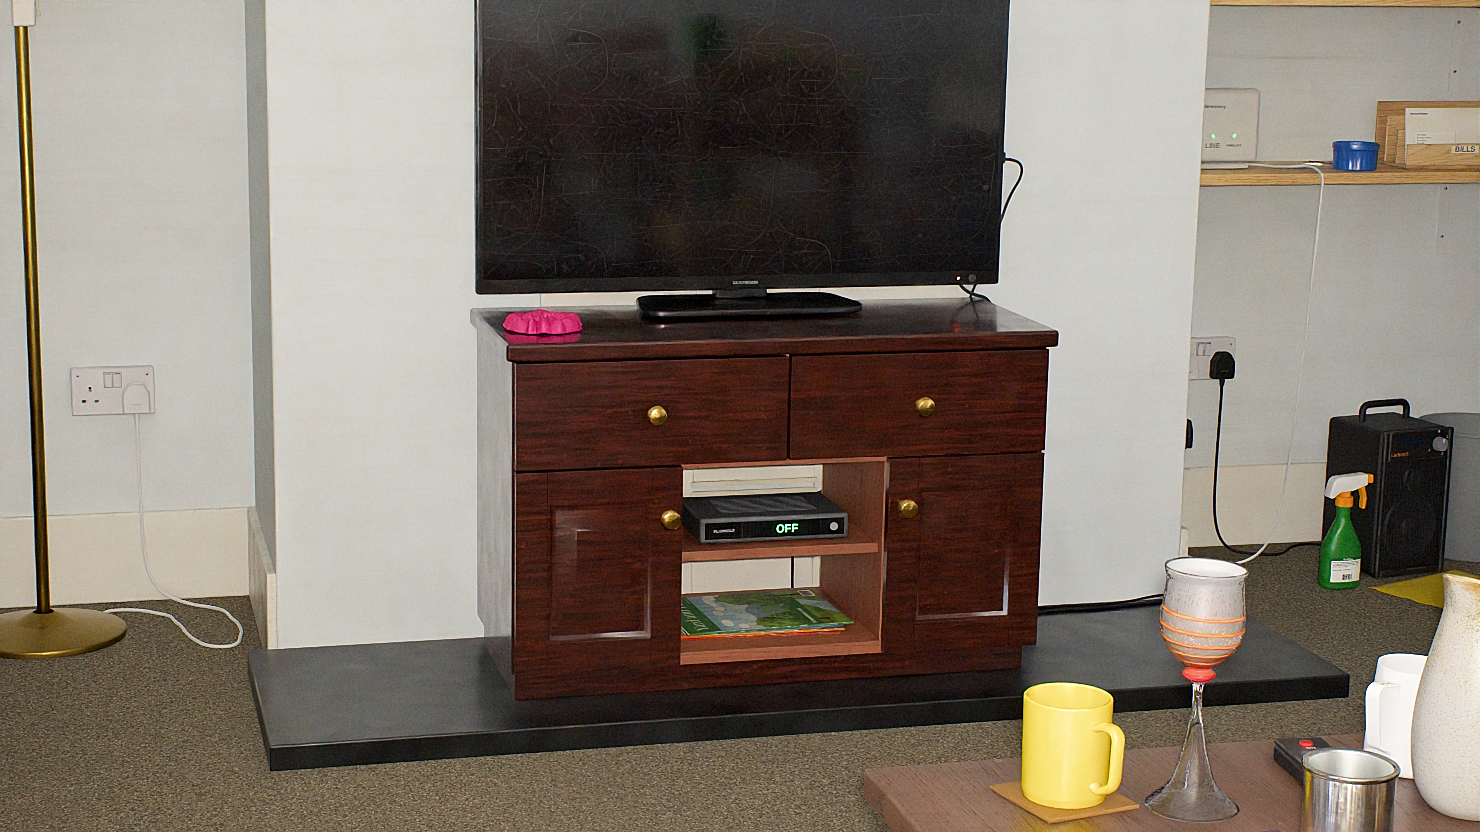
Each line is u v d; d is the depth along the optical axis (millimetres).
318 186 3990
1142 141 4348
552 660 3821
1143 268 4396
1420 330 5131
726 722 3815
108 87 4357
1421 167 4840
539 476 3758
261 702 3834
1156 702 4004
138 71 4365
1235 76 4913
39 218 4370
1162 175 4370
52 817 3443
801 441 3858
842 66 4045
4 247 4364
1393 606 4658
